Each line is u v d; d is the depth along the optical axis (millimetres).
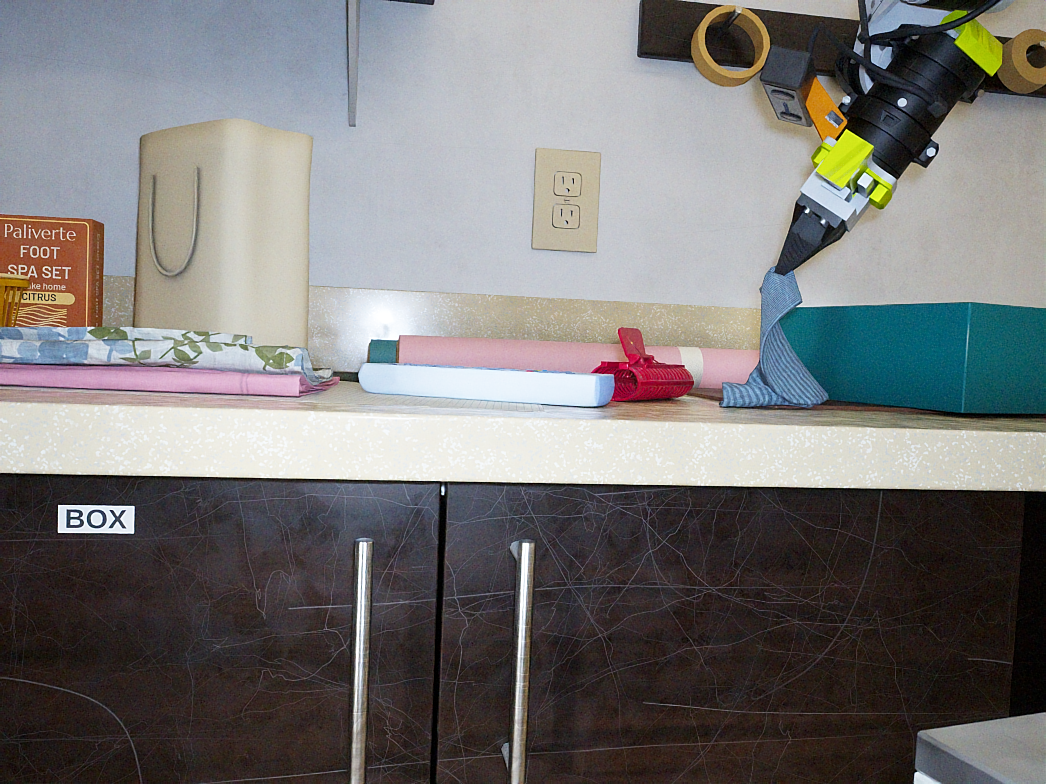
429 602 547
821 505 584
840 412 683
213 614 527
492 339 964
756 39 1068
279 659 534
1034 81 1106
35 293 895
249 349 574
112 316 1001
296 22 1031
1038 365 710
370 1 1043
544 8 1075
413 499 541
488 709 556
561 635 561
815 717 592
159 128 1014
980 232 1184
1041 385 713
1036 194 1193
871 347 763
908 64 630
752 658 582
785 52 626
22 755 514
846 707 595
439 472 503
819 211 645
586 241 1095
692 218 1120
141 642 521
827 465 540
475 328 1067
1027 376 706
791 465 536
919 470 550
